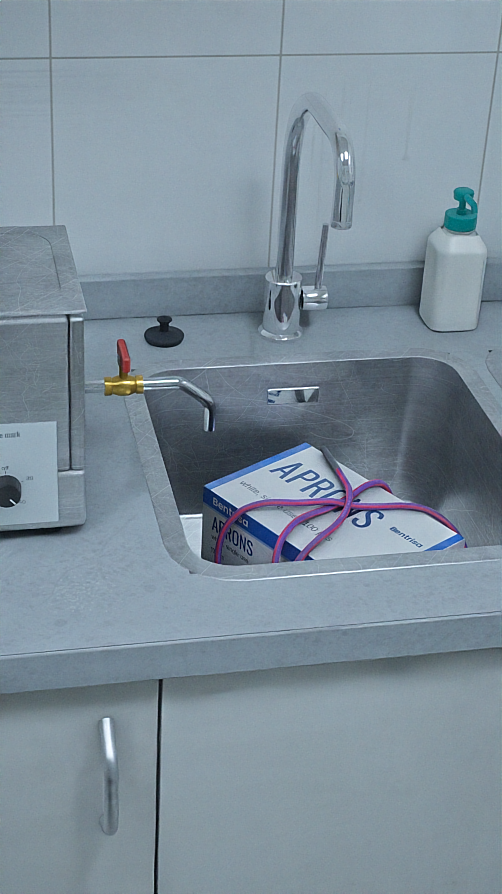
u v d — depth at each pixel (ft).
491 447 5.199
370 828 4.693
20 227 4.594
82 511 4.436
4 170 5.433
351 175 4.657
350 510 5.198
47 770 4.308
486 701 4.514
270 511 5.169
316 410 5.615
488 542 5.233
